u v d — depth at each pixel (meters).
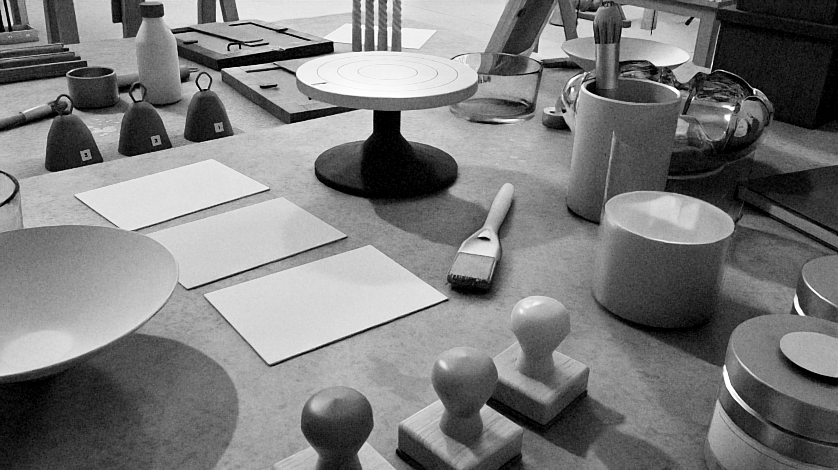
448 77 0.754
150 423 0.445
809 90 0.969
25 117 1.044
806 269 0.476
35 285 0.524
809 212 0.700
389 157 0.777
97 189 0.739
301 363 0.502
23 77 1.235
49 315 0.513
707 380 0.498
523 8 1.216
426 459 0.408
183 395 0.469
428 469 0.409
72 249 0.540
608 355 0.520
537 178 0.804
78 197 0.721
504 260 0.638
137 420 0.447
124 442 0.430
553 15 6.040
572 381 0.458
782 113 1.002
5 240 0.532
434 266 0.625
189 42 1.404
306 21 1.730
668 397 0.481
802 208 0.708
